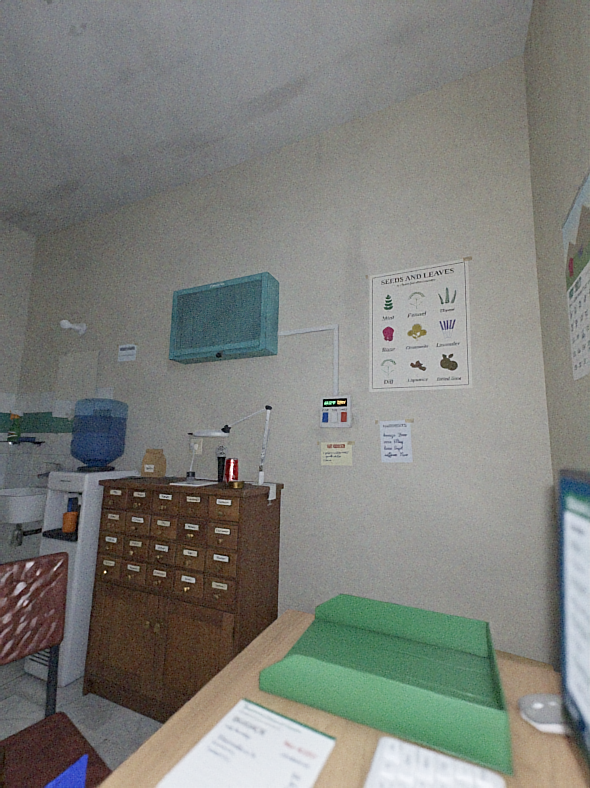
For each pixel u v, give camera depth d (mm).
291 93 1704
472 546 1363
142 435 2152
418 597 1416
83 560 1753
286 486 1715
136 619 1570
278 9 1391
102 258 2537
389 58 1551
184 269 2191
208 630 1415
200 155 2069
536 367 1355
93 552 1800
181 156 2079
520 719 511
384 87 1671
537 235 1370
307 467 1683
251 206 2037
